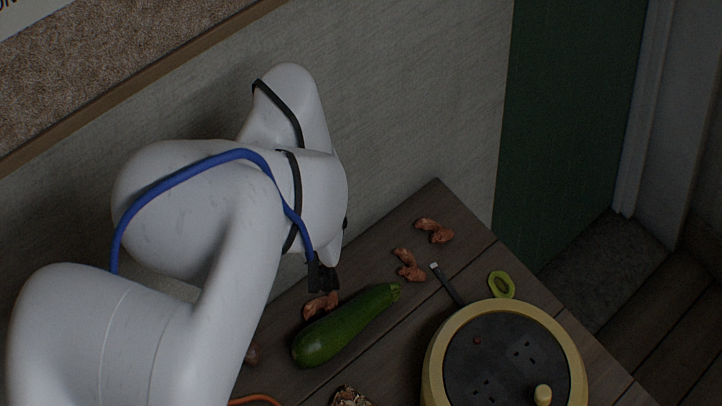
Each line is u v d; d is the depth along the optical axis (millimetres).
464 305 1478
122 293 678
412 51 1463
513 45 2090
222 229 714
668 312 2619
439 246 1561
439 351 1339
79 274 690
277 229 750
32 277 694
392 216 1600
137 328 660
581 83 2390
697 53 2423
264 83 1035
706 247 2683
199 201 725
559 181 2539
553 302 1491
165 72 1126
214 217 720
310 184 918
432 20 1463
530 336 1355
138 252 751
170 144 763
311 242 936
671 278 2695
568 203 2639
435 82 1540
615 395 1383
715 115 2504
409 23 1428
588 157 2605
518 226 2486
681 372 2493
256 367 1415
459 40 1534
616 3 2335
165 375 645
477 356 1334
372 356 1429
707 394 2447
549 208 2568
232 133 1275
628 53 2501
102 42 1049
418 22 1442
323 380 1403
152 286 1297
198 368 651
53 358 668
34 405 664
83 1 1006
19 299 684
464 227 1586
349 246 1560
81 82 1052
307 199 914
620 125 2660
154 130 1176
